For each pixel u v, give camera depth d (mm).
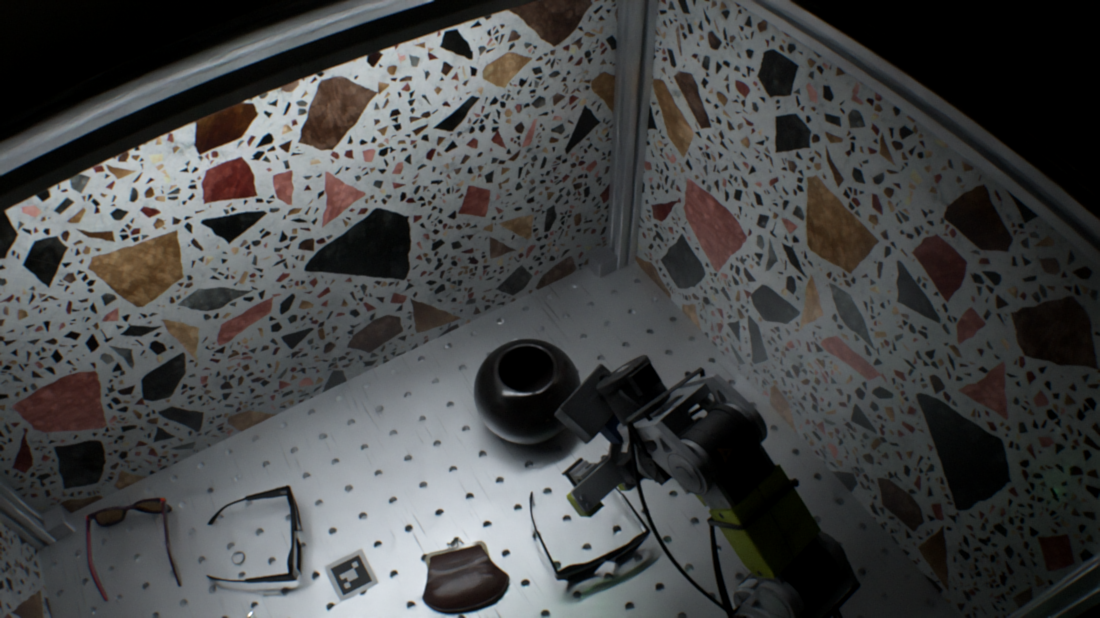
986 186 638
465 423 1148
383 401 1177
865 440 969
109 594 946
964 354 747
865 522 1012
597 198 1246
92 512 982
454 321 1255
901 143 715
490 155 1052
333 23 746
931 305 768
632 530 1025
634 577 979
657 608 948
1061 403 640
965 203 670
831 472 1070
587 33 995
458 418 1154
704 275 1174
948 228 704
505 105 1005
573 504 760
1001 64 761
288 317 1041
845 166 804
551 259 1288
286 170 881
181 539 1013
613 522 1034
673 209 1172
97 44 728
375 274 1082
